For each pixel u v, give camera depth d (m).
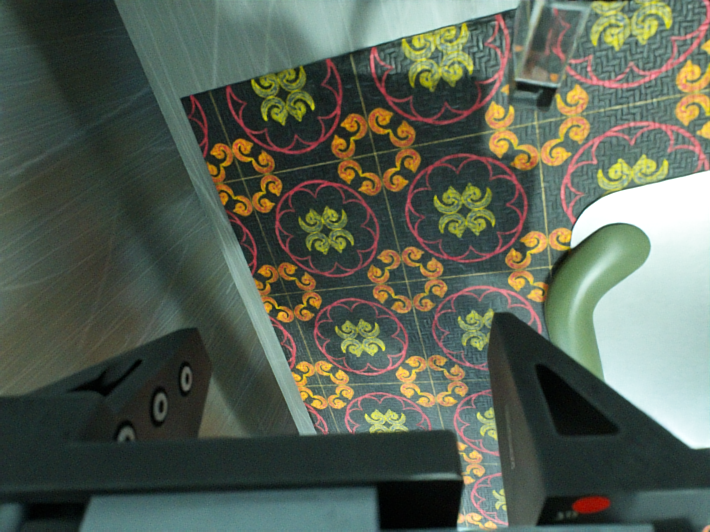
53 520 0.079
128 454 0.075
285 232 0.219
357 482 0.070
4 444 0.078
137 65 0.228
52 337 0.173
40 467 0.074
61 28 0.191
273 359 0.263
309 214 0.211
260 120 0.195
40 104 0.179
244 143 0.202
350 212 0.206
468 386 0.239
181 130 0.208
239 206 0.217
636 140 0.168
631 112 0.164
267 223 0.218
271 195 0.211
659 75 0.157
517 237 0.195
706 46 0.150
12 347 0.160
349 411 0.266
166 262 0.232
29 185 0.171
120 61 0.218
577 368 0.109
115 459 0.074
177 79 0.197
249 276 0.239
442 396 0.246
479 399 0.241
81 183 0.192
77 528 0.081
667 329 0.199
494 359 0.126
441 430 0.073
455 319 0.221
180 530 0.069
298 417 0.282
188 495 0.072
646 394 0.216
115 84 0.214
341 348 0.245
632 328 0.202
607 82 0.161
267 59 0.185
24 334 0.164
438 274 0.212
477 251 0.202
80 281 0.187
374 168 0.194
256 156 0.203
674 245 0.181
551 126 0.172
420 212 0.199
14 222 0.165
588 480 0.091
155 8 0.185
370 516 0.068
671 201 0.174
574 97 0.166
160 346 0.118
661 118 0.163
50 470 0.074
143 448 0.075
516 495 0.112
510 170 0.183
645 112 0.163
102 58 0.208
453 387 0.241
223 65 0.190
